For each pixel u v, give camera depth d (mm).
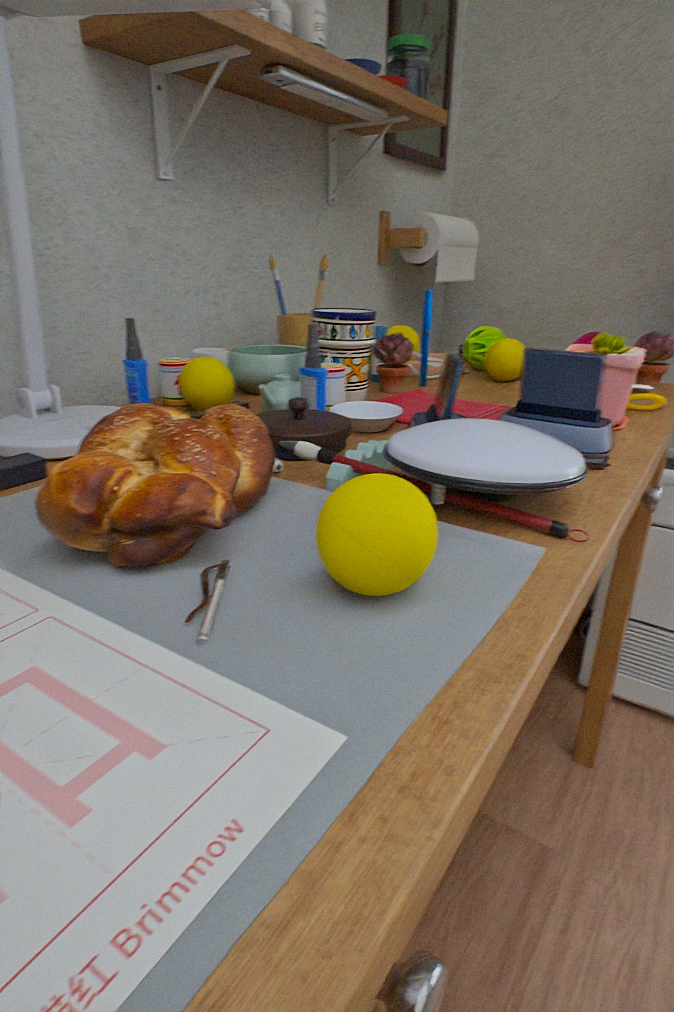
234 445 421
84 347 718
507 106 1305
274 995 148
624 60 1166
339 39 977
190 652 274
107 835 185
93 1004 143
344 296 1150
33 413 603
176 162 769
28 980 148
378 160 1145
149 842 183
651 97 1161
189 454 359
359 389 751
